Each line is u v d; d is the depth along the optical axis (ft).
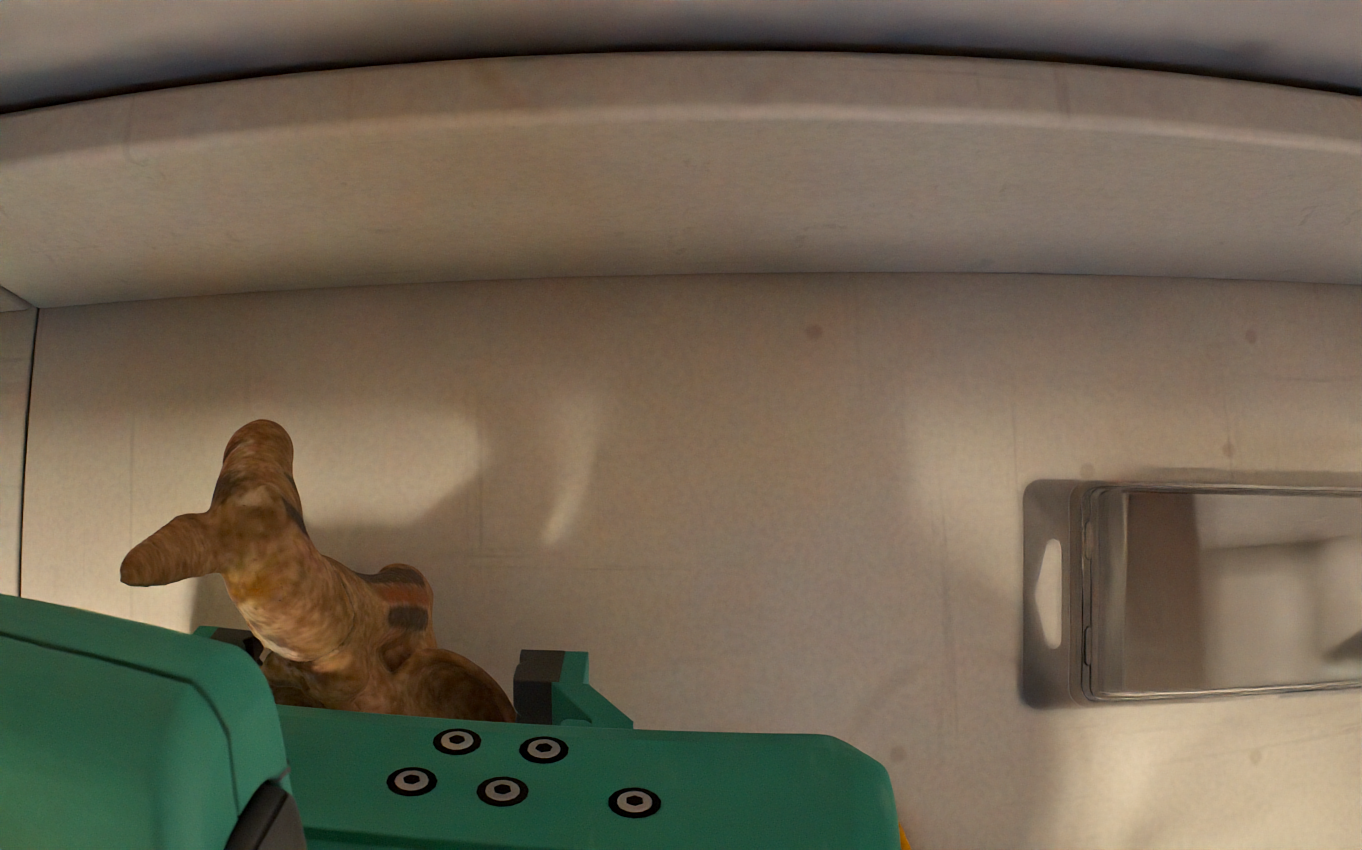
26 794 0.204
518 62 0.709
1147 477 1.009
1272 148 0.731
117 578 0.966
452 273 0.992
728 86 0.709
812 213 0.880
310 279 0.984
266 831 0.245
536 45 0.735
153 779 0.208
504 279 1.024
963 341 1.026
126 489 0.981
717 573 0.984
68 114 0.697
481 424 1.001
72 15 0.623
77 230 0.815
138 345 1.004
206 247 0.883
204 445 0.990
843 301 1.029
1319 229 0.889
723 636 0.975
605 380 1.010
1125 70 0.724
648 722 0.961
